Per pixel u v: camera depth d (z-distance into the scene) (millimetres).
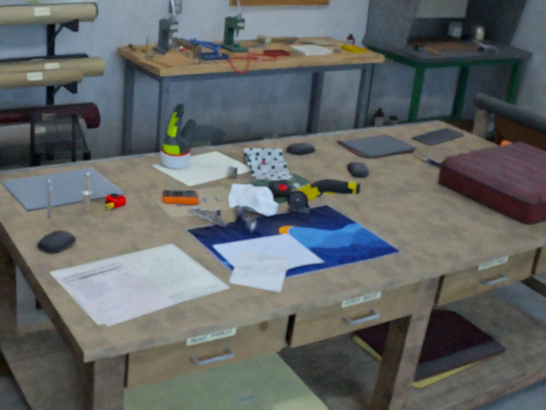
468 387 2738
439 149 3291
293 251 2319
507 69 5835
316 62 4712
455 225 2534
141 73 4969
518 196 2562
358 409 2625
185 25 4975
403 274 2198
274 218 2544
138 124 5095
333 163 3068
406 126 3593
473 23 6010
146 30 4874
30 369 2802
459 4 5841
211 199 2676
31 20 4103
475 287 2421
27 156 4847
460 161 2808
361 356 2938
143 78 4988
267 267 2216
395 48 5286
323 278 2166
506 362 2888
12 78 4175
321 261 2258
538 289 3567
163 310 1981
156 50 4681
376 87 5849
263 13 5187
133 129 5093
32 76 4213
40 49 4630
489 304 3322
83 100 4868
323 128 5769
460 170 2788
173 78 4407
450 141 3406
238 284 2122
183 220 2507
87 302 2004
